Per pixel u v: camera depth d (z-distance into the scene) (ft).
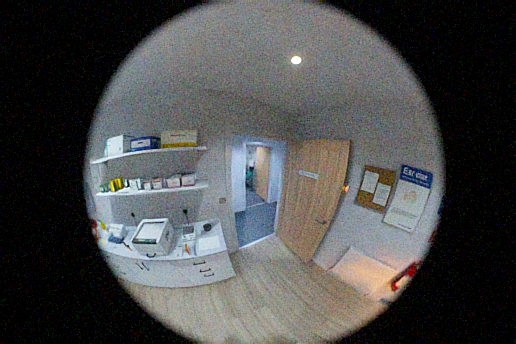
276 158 9.625
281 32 0.507
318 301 1.474
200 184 2.415
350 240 2.395
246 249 4.686
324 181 3.137
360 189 2.293
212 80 1.825
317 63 1.100
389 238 1.058
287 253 4.488
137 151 1.044
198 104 2.223
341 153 2.472
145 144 1.192
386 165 1.487
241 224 6.864
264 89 2.523
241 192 8.306
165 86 1.269
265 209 9.262
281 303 1.730
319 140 3.109
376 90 0.905
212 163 3.016
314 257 3.765
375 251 1.362
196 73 1.347
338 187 2.643
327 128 3.176
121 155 0.693
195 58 0.849
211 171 3.056
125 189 0.992
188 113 2.141
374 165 1.831
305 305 1.454
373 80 0.698
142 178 1.526
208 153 2.863
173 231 2.120
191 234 2.266
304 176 3.911
